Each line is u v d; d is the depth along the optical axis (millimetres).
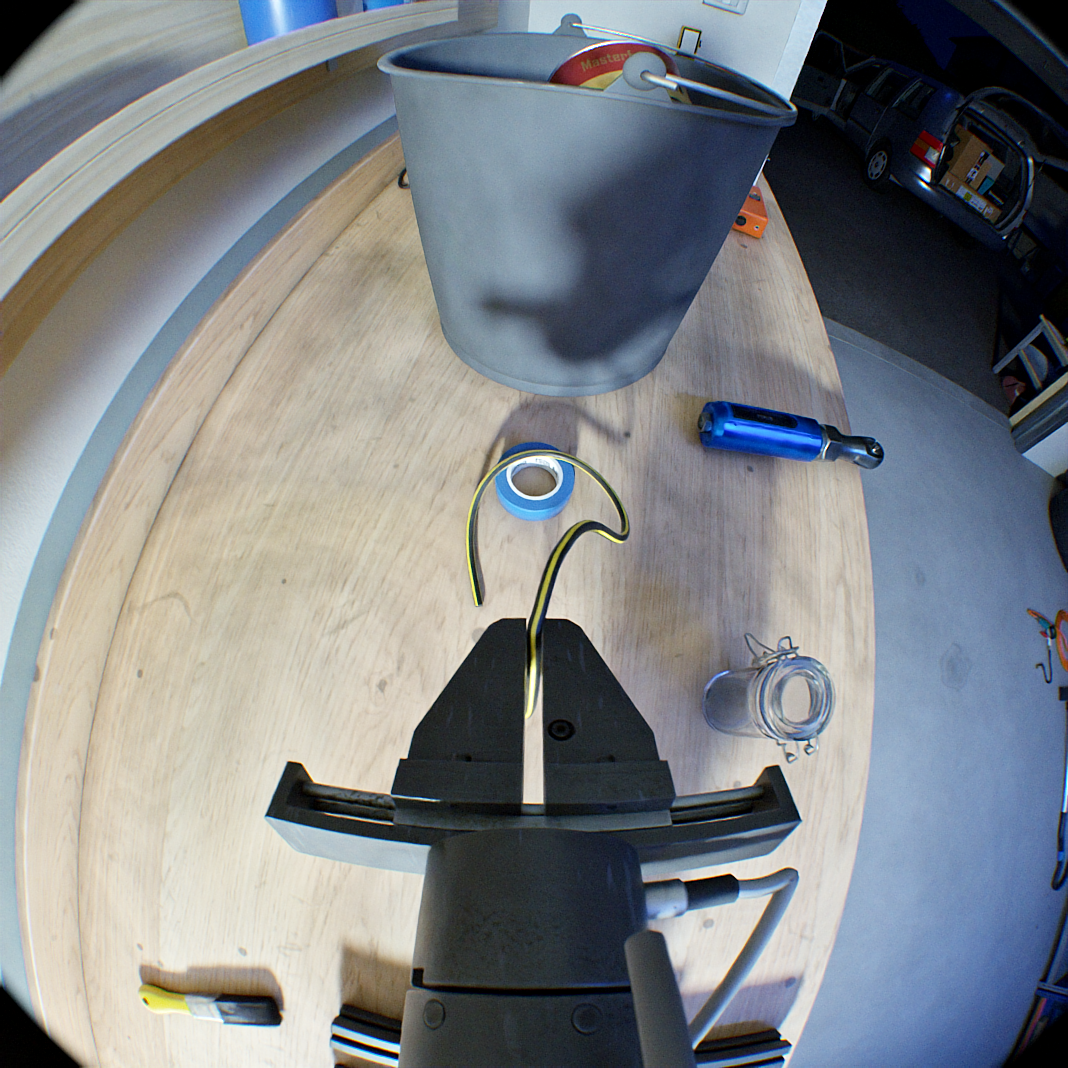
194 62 141
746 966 72
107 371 233
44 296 135
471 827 97
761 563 345
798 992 199
